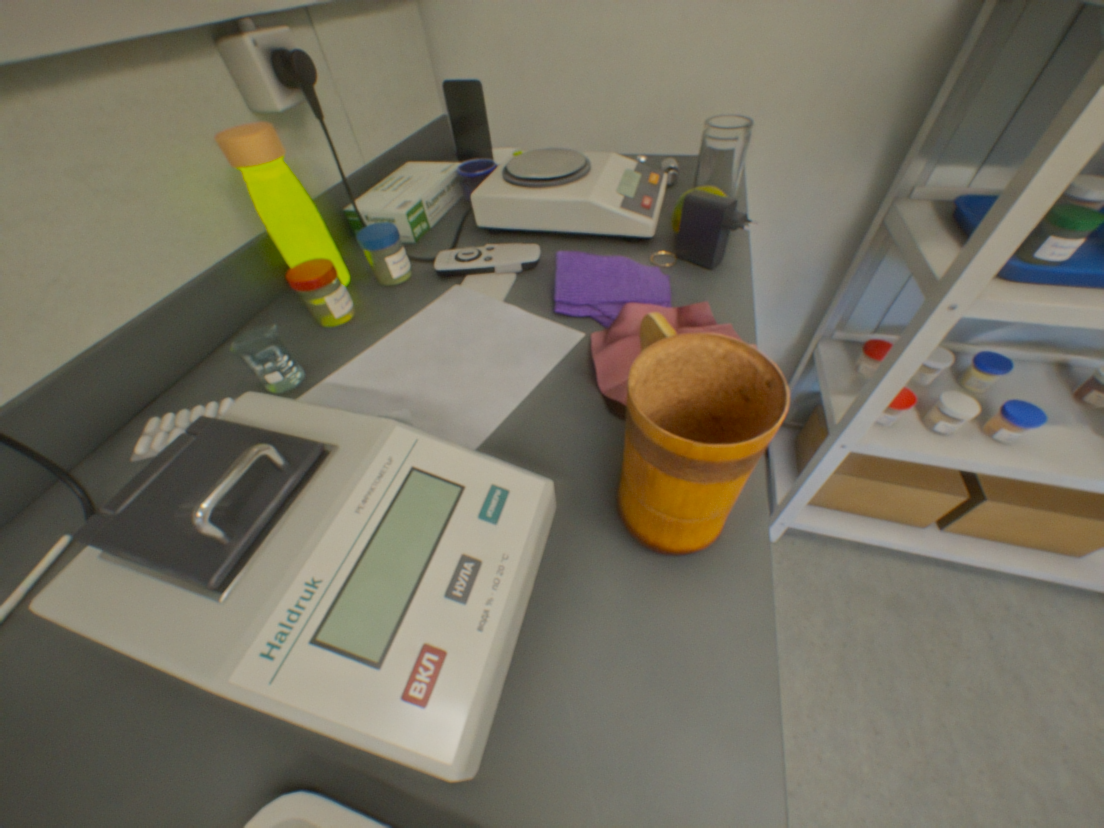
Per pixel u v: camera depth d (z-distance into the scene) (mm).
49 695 266
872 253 854
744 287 510
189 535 229
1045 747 850
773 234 926
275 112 546
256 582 221
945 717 895
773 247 946
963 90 644
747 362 230
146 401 445
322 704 195
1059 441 775
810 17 664
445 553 248
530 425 389
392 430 289
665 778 219
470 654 221
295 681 198
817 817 810
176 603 217
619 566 295
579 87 822
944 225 687
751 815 207
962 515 964
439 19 802
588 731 234
